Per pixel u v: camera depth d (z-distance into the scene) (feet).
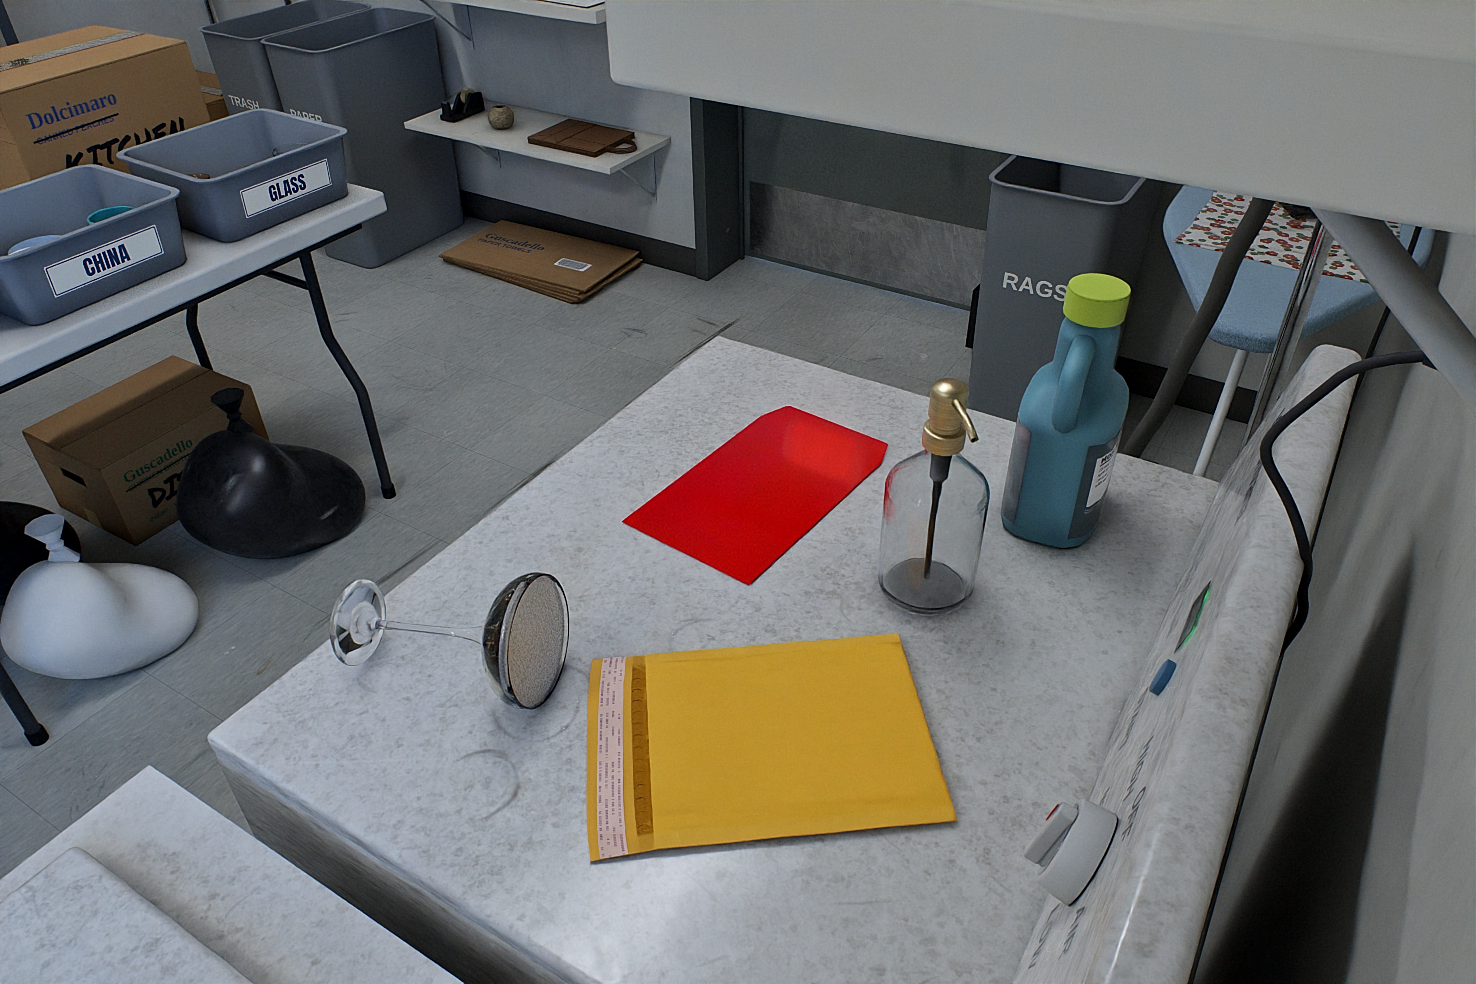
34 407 9.549
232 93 11.357
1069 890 1.947
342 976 2.142
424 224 12.173
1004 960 2.147
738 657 2.806
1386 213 0.381
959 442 2.683
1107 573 3.084
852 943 2.182
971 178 9.924
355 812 2.458
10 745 6.432
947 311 10.762
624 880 2.306
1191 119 0.400
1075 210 7.087
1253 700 1.972
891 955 2.160
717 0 0.479
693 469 3.520
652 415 3.801
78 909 2.192
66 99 6.488
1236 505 2.795
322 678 2.799
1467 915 1.492
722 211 11.197
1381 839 2.175
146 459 7.796
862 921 2.220
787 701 2.669
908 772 2.488
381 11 11.738
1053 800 2.455
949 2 0.425
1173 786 1.819
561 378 9.816
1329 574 5.385
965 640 2.874
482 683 2.776
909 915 2.230
